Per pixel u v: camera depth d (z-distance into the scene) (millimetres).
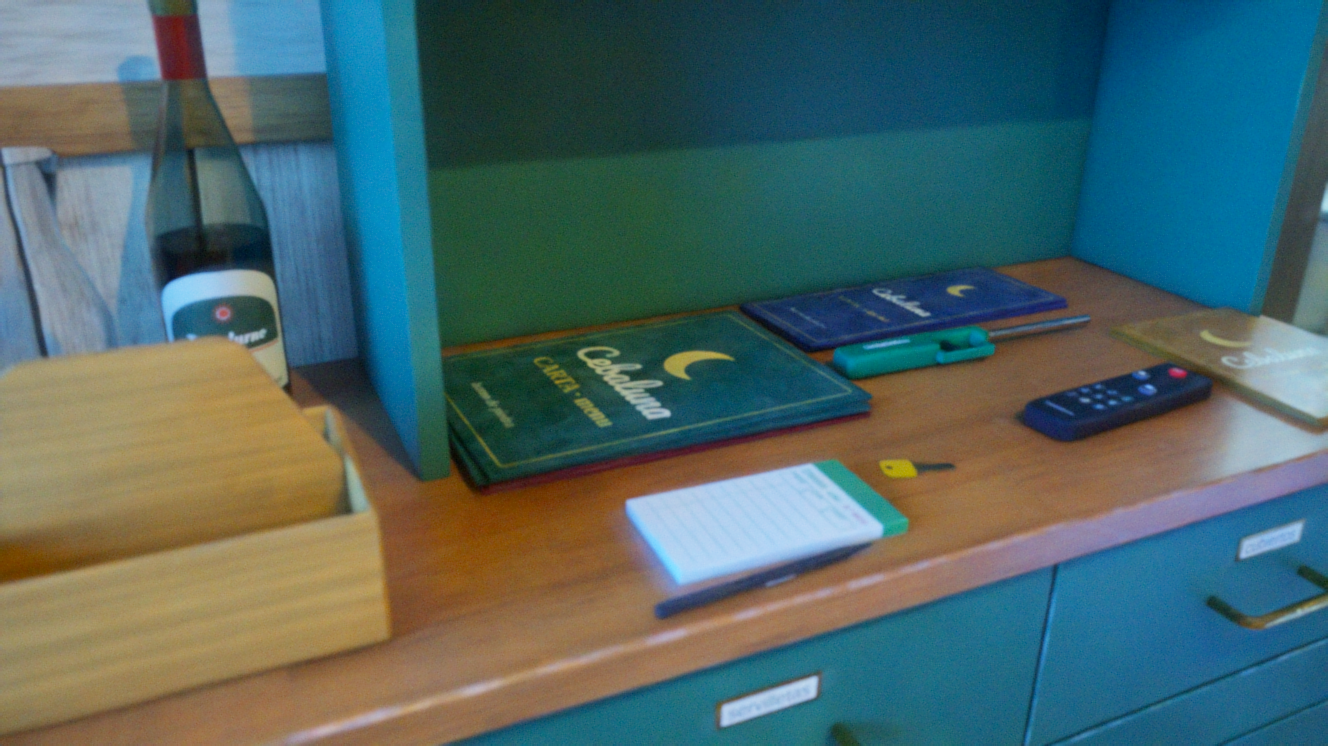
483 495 675
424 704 498
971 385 850
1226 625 800
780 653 604
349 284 888
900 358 864
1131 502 680
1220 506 718
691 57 910
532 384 801
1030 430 775
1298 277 3389
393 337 704
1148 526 691
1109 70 1099
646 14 879
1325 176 3265
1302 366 876
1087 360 903
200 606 487
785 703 619
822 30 954
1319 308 3572
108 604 469
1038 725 741
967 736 710
